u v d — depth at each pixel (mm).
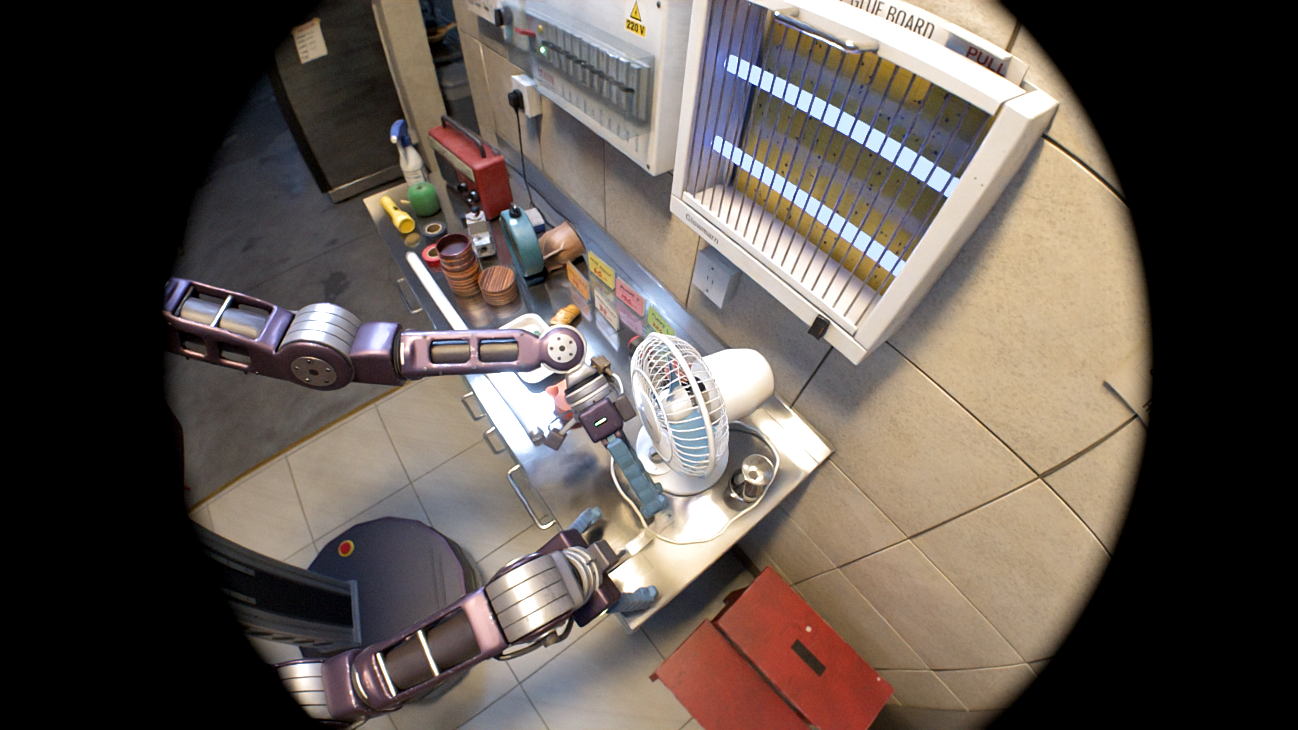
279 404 1666
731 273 708
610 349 906
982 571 600
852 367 633
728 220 541
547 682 1224
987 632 643
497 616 367
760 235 562
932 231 342
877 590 865
